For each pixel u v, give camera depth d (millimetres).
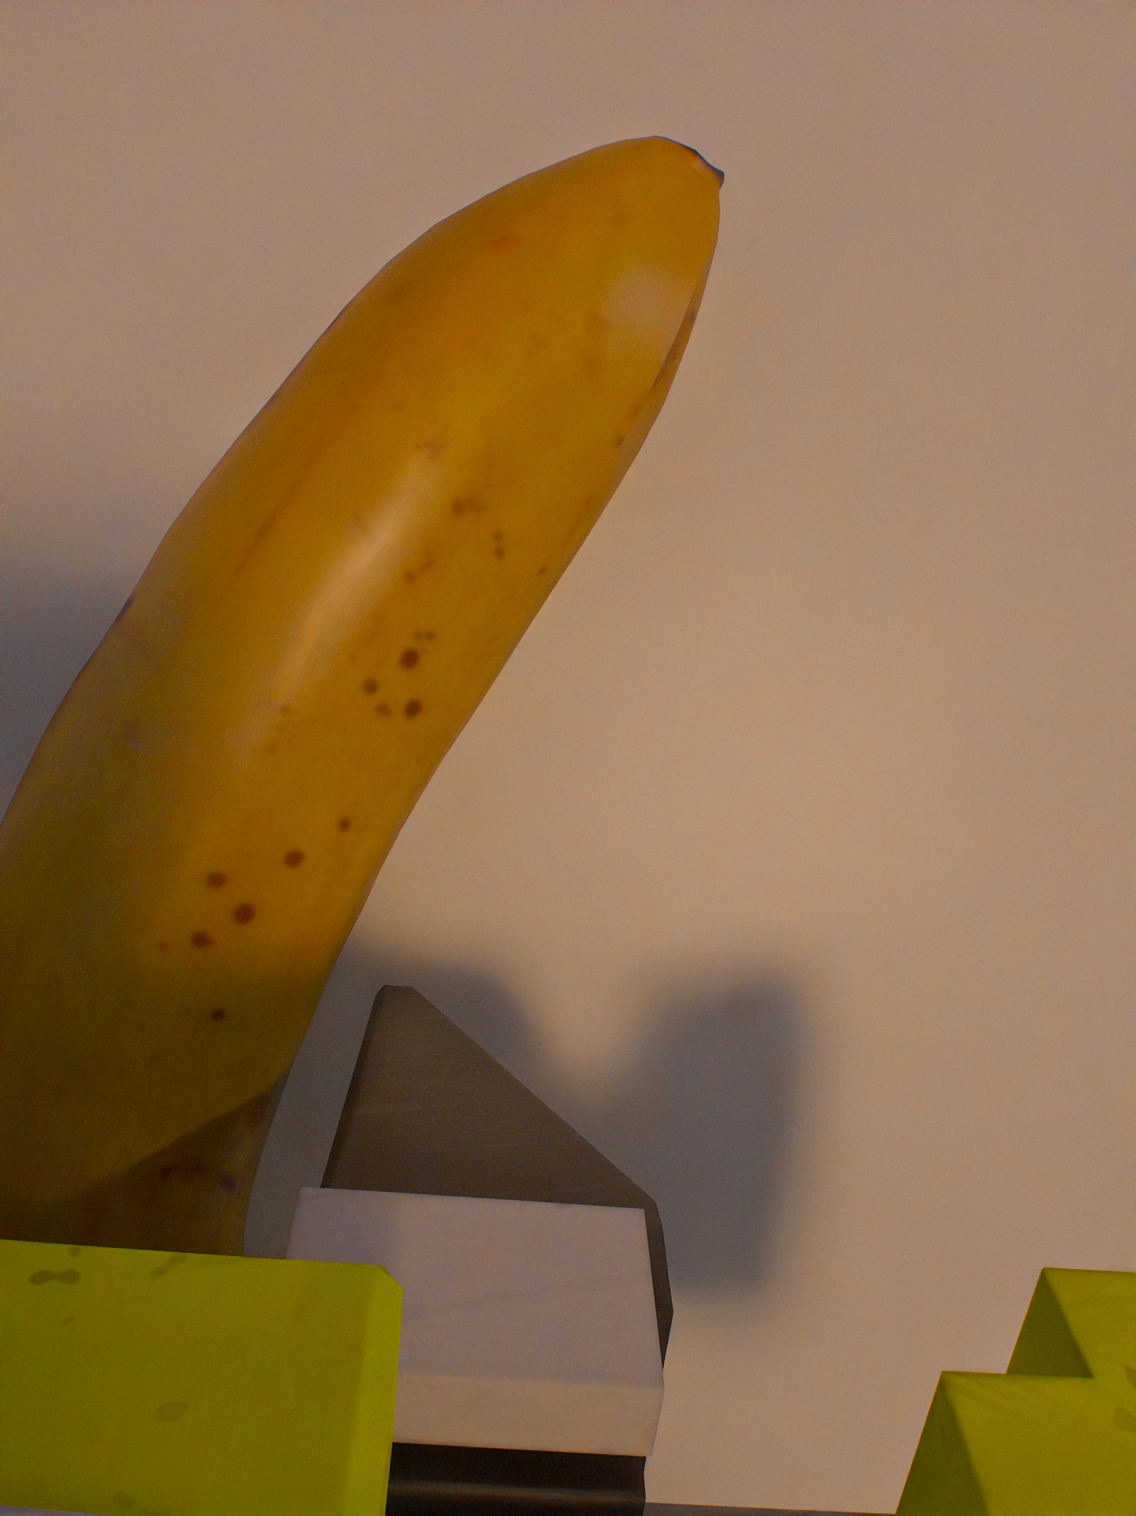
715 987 157
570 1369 75
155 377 154
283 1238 159
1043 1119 157
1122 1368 72
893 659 154
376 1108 115
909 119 151
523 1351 76
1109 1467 66
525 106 151
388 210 152
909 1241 158
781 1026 157
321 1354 61
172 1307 63
